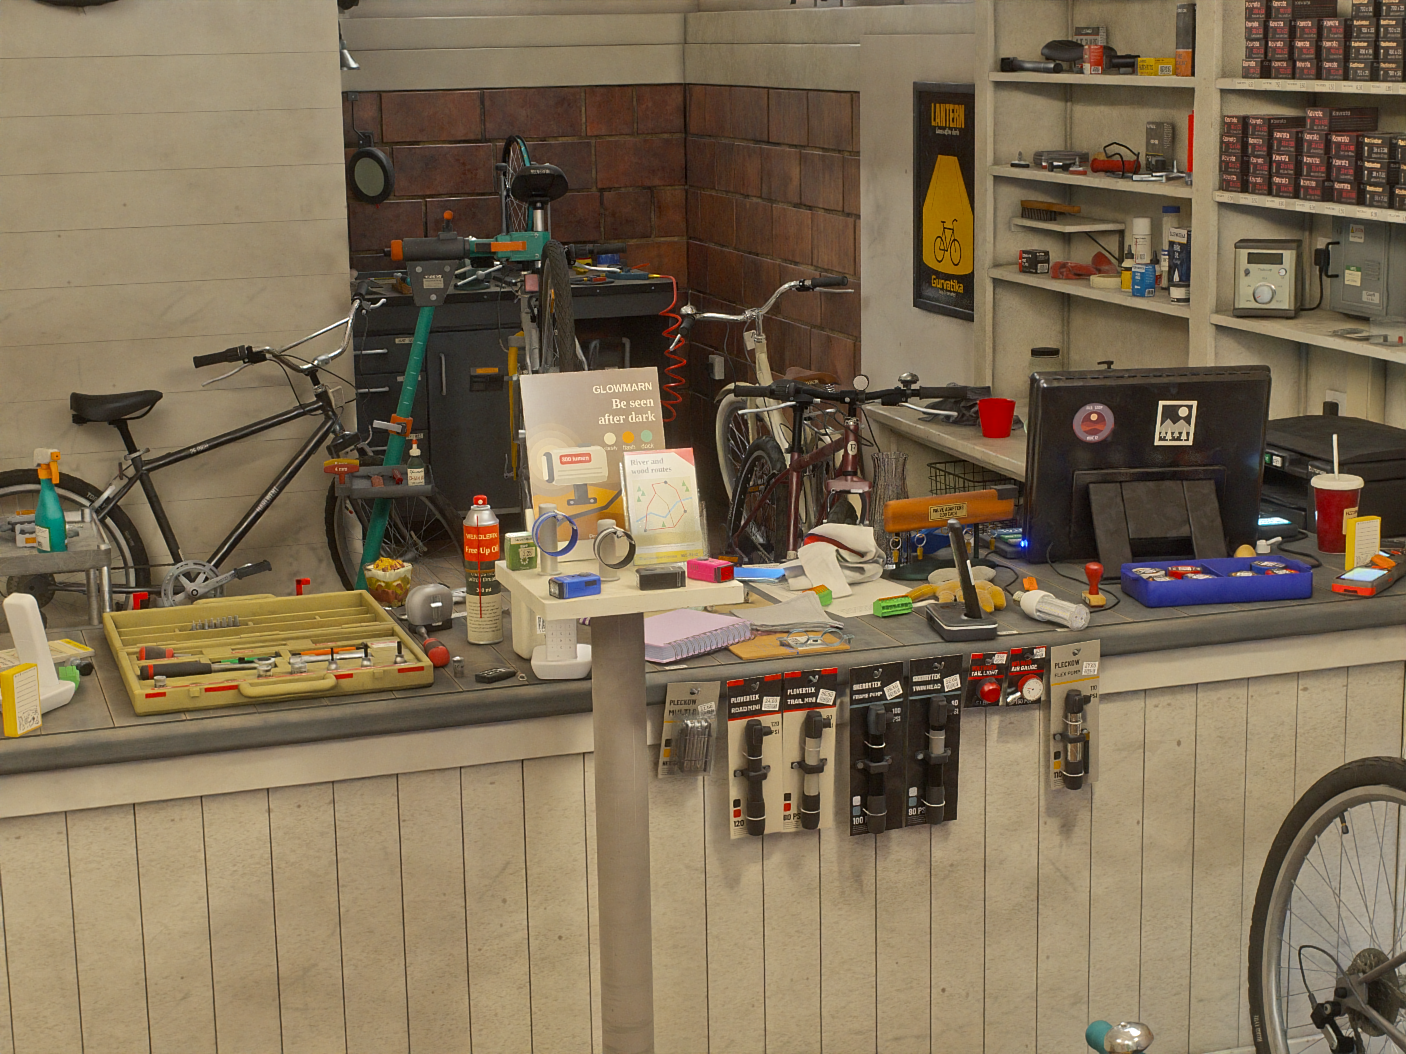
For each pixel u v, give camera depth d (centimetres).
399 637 382.7
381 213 931.3
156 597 701.0
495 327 887.9
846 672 377.8
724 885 382.5
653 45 952.5
